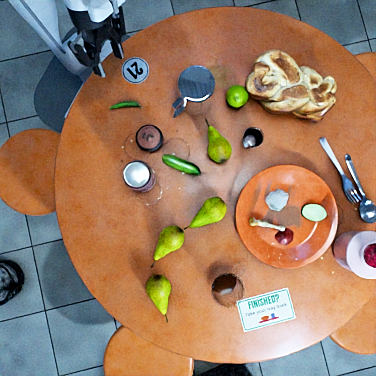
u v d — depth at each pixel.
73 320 1.536
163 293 0.761
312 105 0.788
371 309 1.119
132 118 0.844
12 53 1.619
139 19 1.639
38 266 1.551
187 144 0.841
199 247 0.824
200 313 0.813
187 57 0.857
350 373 1.536
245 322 0.813
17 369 1.518
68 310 1.539
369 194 0.838
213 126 0.845
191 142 0.842
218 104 0.849
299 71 0.791
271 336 0.811
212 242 0.825
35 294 1.542
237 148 0.842
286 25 0.866
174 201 0.831
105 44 1.310
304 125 0.848
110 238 0.823
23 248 1.556
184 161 0.811
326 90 0.785
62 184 0.830
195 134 0.843
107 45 1.310
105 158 0.836
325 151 0.844
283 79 0.785
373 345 1.108
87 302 1.543
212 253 0.823
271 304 0.816
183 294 0.816
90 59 0.666
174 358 1.098
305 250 0.813
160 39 0.859
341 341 1.107
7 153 1.137
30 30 1.628
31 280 1.546
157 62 0.855
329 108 0.786
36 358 1.523
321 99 0.780
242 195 0.810
